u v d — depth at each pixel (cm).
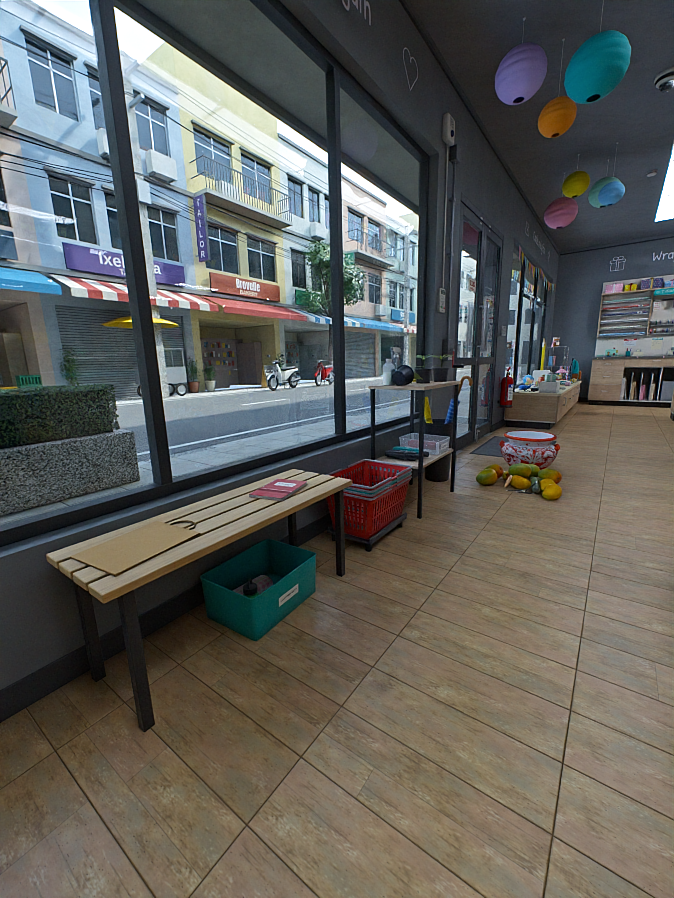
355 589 158.5
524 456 306.7
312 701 106.5
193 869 71.6
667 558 176.6
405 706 104.3
